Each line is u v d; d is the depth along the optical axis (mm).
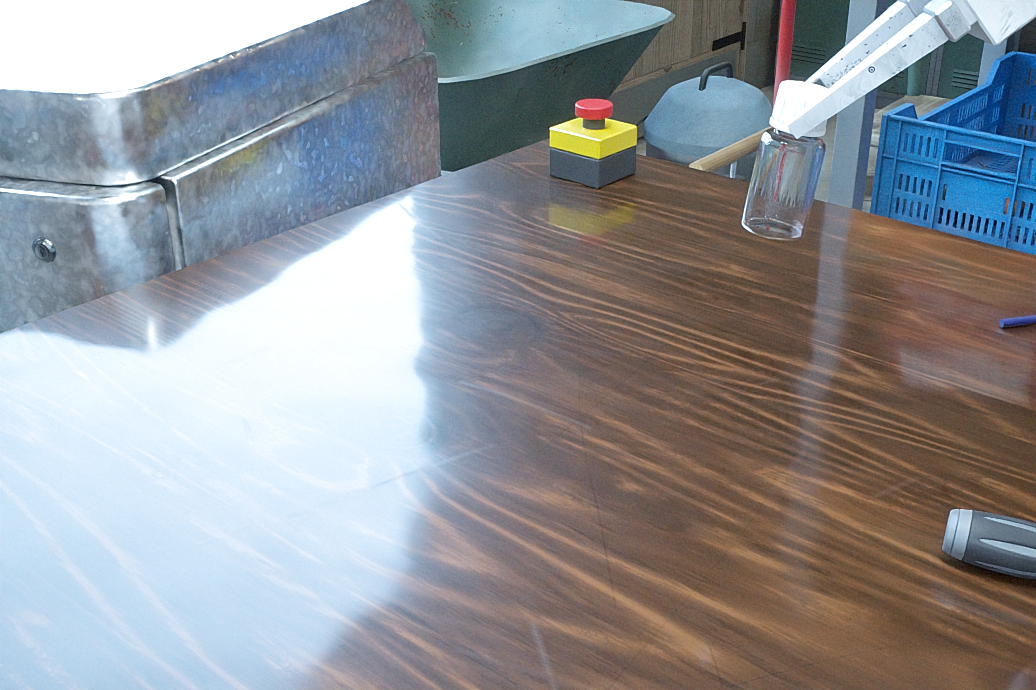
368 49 1539
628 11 3046
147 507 791
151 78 1206
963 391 923
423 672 653
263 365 964
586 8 3113
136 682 647
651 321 1032
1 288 1245
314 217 1469
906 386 930
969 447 853
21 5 1515
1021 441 859
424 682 647
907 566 734
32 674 653
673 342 997
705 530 767
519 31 3191
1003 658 662
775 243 1183
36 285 1231
